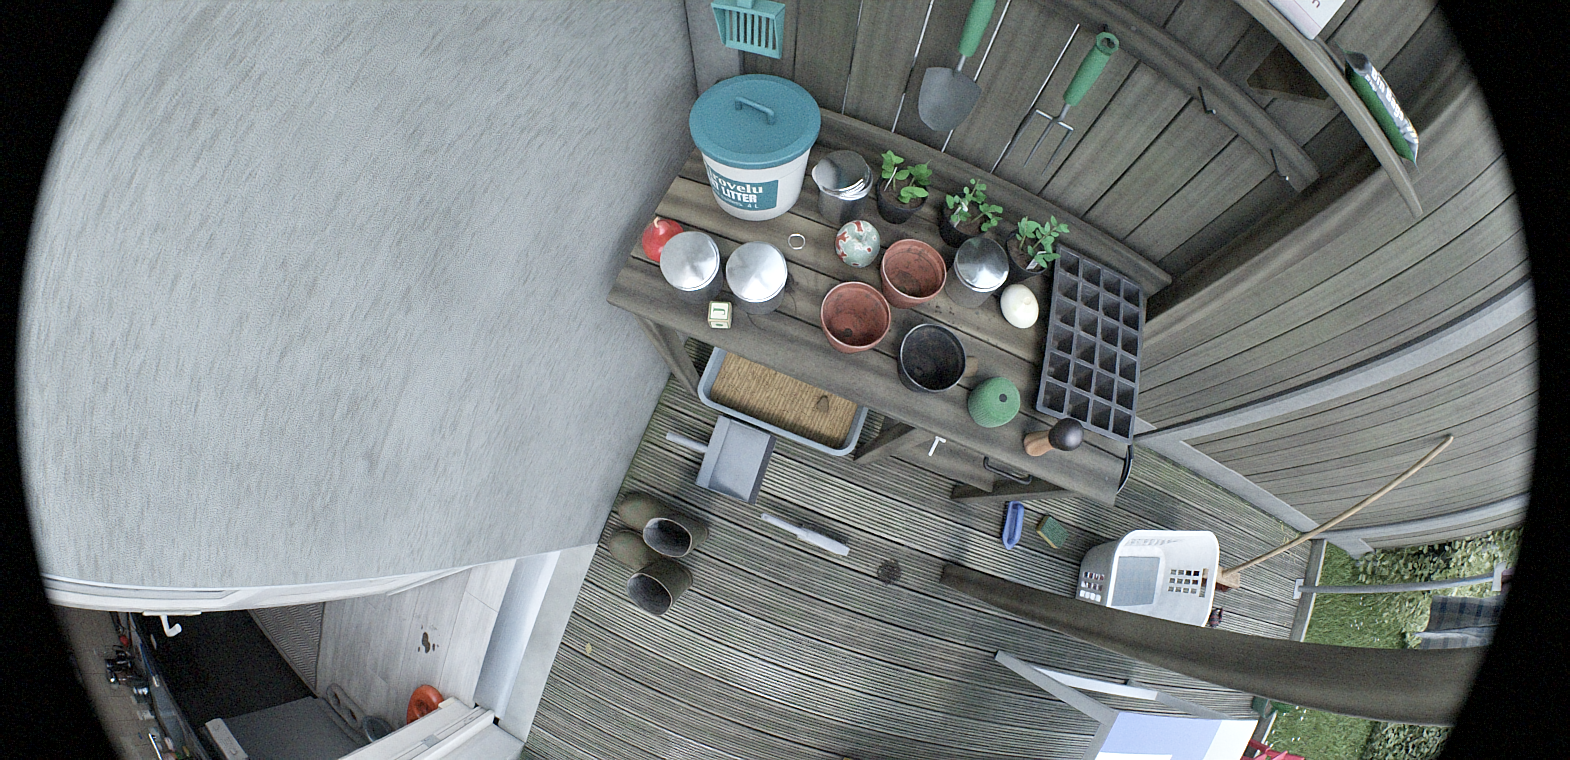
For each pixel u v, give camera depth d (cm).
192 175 13.4
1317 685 18.9
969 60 62.7
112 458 9.0
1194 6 32.6
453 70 36.2
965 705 136.8
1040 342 82.7
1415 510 64.0
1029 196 80.0
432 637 137.1
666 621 143.7
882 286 82.0
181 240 14.4
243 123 16.4
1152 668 136.8
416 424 53.0
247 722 66.7
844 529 152.1
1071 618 74.0
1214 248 67.2
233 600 55.5
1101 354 80.4
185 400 17.9
